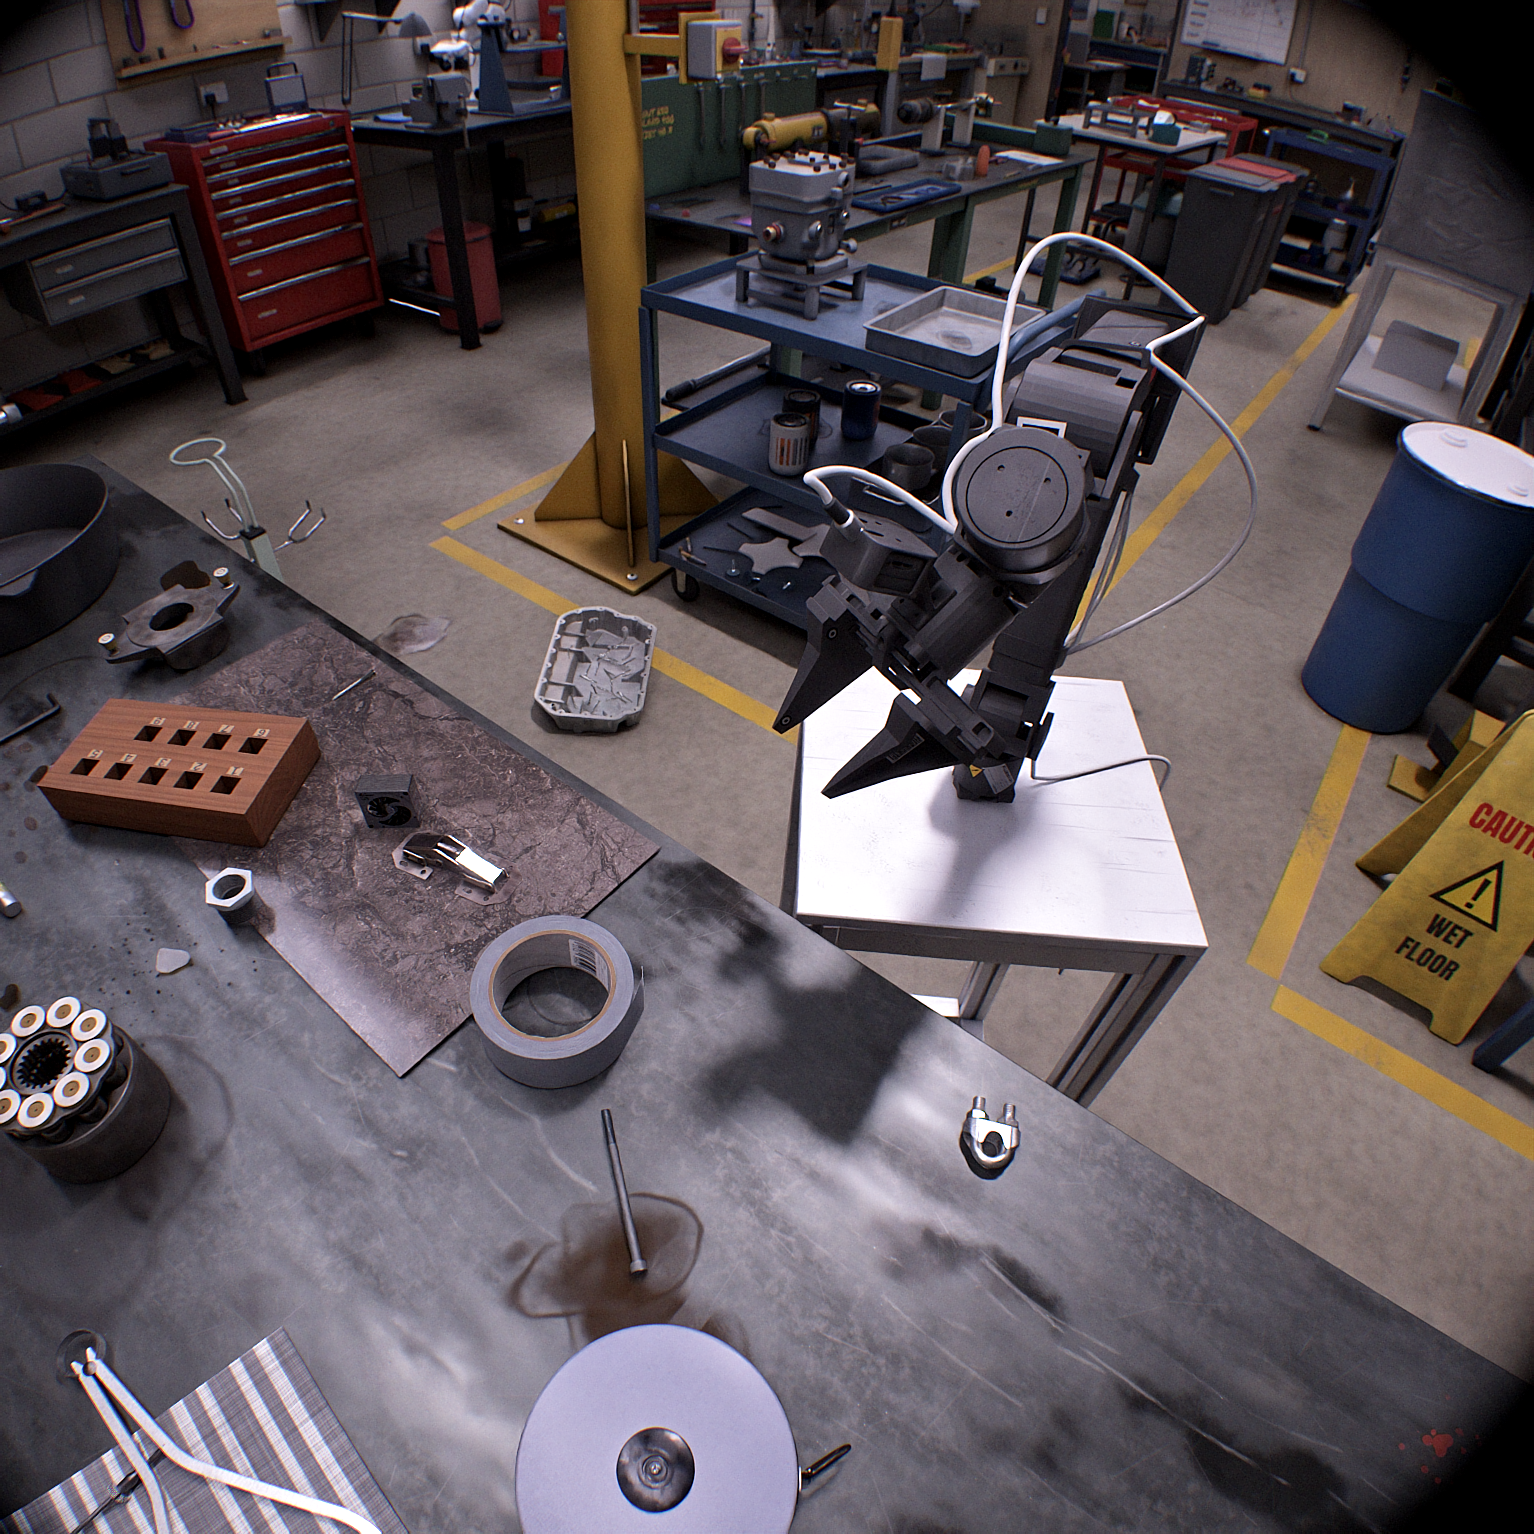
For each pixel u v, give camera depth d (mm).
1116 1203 540
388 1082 597
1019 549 426
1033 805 860
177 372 3766
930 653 501
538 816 760
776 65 2773
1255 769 2085
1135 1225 530
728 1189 550
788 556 2437
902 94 5918
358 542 2773
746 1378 450
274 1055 609
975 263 4984
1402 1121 1463
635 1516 403
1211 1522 413
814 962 665
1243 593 2613
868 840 828
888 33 2611
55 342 3369
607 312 2311
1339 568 2734
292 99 3390
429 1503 428
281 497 2988
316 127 3323
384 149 4040
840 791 529
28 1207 525
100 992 639
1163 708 2236
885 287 2082
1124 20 9169
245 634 949
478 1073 603
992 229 5585
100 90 2985
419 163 4215
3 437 3384
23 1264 499
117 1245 513
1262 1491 421
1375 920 1590
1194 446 3323
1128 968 783
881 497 1904
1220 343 4192
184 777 735
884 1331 492
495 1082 598
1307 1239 1332
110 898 701
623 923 689
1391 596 1936
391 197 4199
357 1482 430
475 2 3505
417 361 3845
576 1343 487
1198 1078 1538
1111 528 2860
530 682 2294
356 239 3739
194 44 3142
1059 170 3264
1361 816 1978
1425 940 1541
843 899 781
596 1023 580
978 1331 490
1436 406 3196
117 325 3531
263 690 876
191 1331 481
